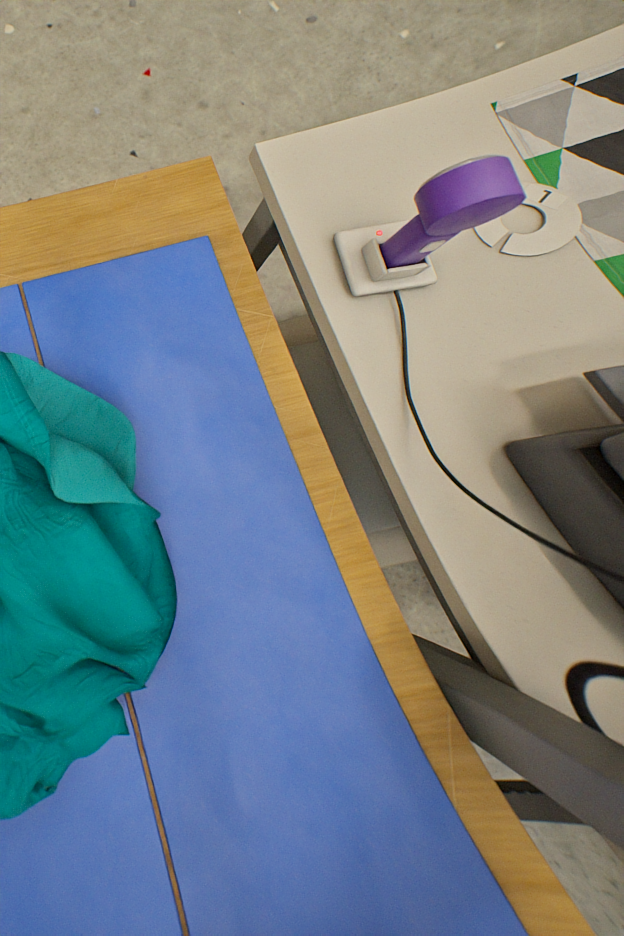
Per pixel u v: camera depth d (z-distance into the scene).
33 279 0.653
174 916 0.494
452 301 0.641
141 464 0.587
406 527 0.724
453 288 0.645
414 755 0.521
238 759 0.516
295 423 0.603
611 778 0.438
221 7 1.893
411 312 0.638
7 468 0.514
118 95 1.804
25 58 1.845
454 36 1.837
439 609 1.382
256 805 0.509
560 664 0.546
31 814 0.507
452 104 0.711
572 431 0.582
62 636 0.432
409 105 0.713
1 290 0.644
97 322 0.632
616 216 0.664
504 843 0.516
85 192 0.685
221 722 0.523
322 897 0.499
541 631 0.552
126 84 1.815
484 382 0.615
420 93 1.788
